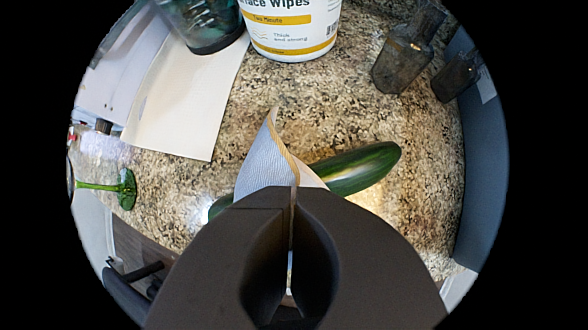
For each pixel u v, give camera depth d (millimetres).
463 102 154
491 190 93
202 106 195
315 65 193
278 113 187
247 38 208
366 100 182
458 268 135
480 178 119
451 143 167
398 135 174
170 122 194
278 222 60
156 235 176
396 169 169
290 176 111
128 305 369
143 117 194
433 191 161
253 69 198
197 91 198
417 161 168
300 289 75
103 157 204
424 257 149
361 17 205
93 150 212
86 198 802
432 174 164
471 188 135
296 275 78
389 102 180
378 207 165
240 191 124
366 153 137
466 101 146
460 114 171
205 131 185
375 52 192
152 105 201
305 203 68
